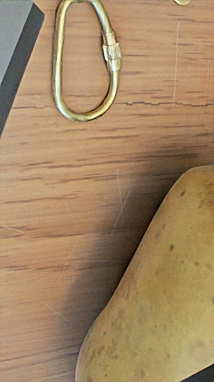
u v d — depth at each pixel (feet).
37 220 0.668
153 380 0.572
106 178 0.688
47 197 0.664
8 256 0.667
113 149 0.679
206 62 0.693
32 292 0.696
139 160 0.698
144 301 0.598
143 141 0.692
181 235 0.584
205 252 0.558
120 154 0.685
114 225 0.713
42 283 0.698
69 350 0.746
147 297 0.596
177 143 0.713
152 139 0.696
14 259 0.672
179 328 0.559
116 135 0.675
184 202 0.601
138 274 0.620
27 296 0.695
